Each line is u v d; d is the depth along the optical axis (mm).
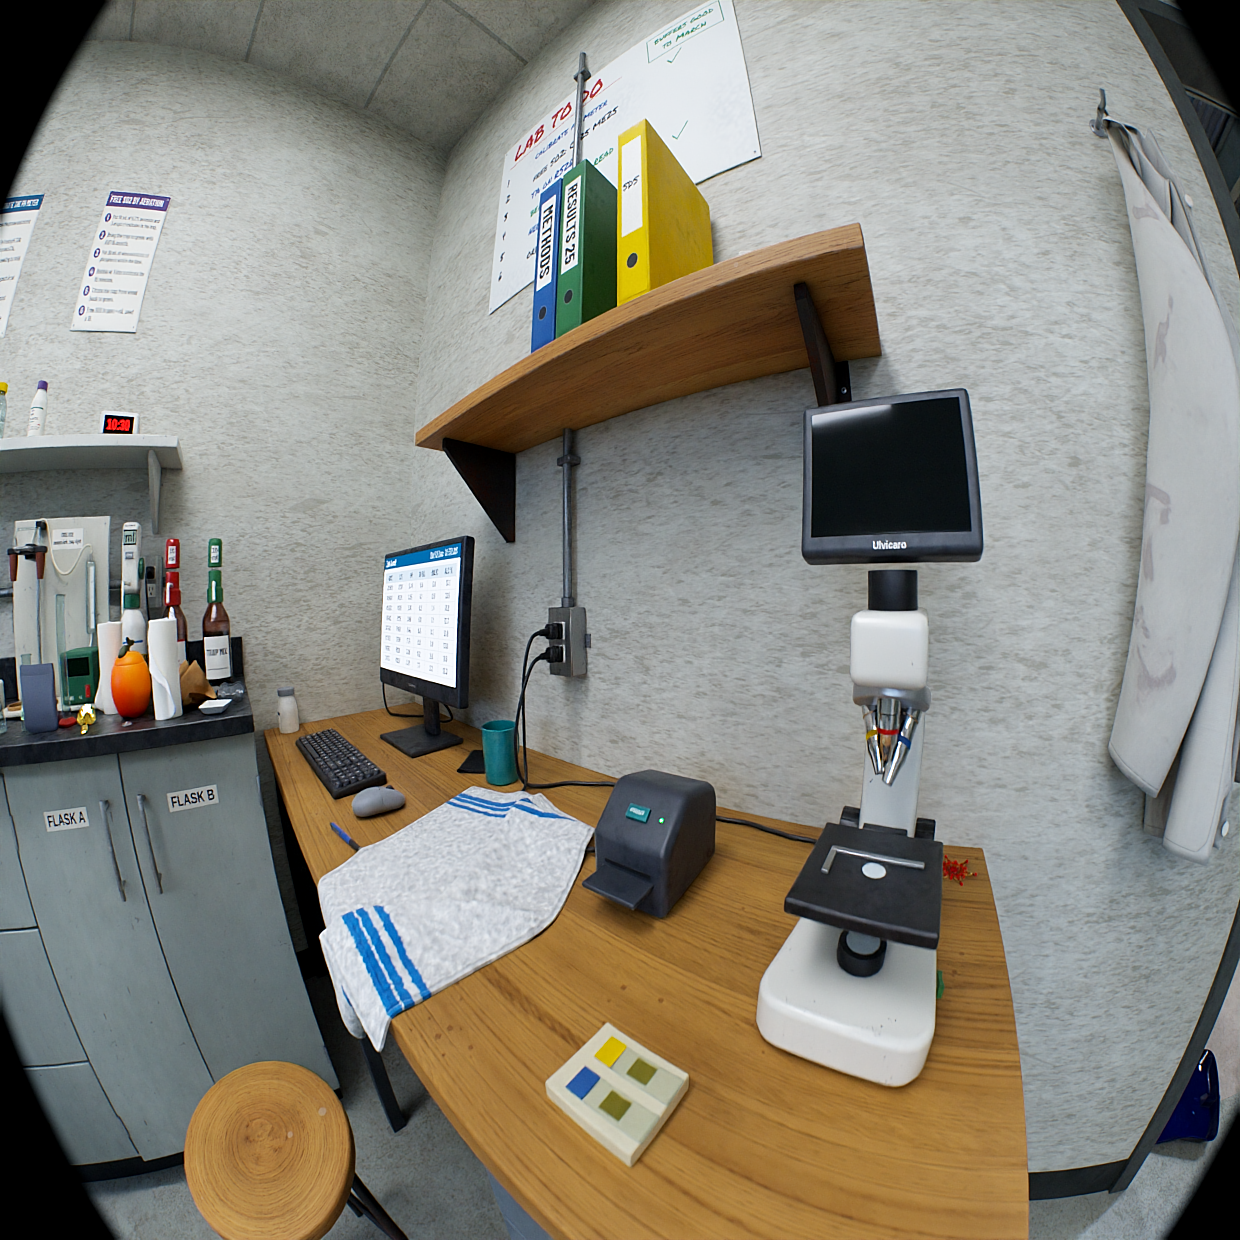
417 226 1378
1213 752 164
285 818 1031
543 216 658
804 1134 212
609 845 518
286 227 920
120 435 465
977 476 251
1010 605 473
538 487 1038
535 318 668
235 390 877
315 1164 272
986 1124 155
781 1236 145
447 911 433
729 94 670
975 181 425
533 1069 281
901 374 555
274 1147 257
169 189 490
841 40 511
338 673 1250
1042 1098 342
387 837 610
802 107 589
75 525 374
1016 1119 143
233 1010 470
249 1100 294
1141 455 311
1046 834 424
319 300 1088
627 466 874
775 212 652
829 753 651
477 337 1209
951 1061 221
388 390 1372
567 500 936
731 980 380
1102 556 372
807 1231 144
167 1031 313
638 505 861
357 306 1219
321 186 994
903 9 414
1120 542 349
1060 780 415
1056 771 421
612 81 857
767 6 587
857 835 368
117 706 381
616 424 888
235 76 541
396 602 1143
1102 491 365
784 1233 147
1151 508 274
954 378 503
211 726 519
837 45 519
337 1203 241
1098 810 367
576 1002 358
